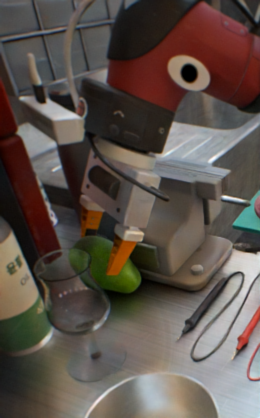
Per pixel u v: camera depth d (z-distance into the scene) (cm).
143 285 57.9
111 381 44.8
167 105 45.5
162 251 54.7
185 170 58.9
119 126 44.0
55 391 43.6
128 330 50.9
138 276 55.8
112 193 47.5
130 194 46.3
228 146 100.6
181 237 56.7
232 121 152.6
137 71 42.4
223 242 64.4
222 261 61.6
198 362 47.2
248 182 120.4
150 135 46.0
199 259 60.7
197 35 42.5
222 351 48.6
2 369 45.7
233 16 145.3
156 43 41.2
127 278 54.1
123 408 39.3
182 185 56.8
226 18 44.7
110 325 51.5
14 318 43.9
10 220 49.7
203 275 57.7
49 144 99.3
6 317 43.3
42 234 54.8
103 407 37.6
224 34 43.8
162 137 47.5
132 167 46.3
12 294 42.4
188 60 43.1
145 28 40.6
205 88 47.4
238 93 47.8
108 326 51.4
